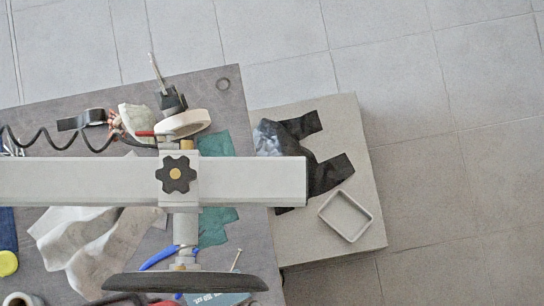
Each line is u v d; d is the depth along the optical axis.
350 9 3.007
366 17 3.003
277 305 2.029
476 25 2.995
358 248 2.749
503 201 2.907
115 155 2.083
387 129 2.946
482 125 2.945
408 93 2.963
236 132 2.088
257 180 1.335
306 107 2.816
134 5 3.017
